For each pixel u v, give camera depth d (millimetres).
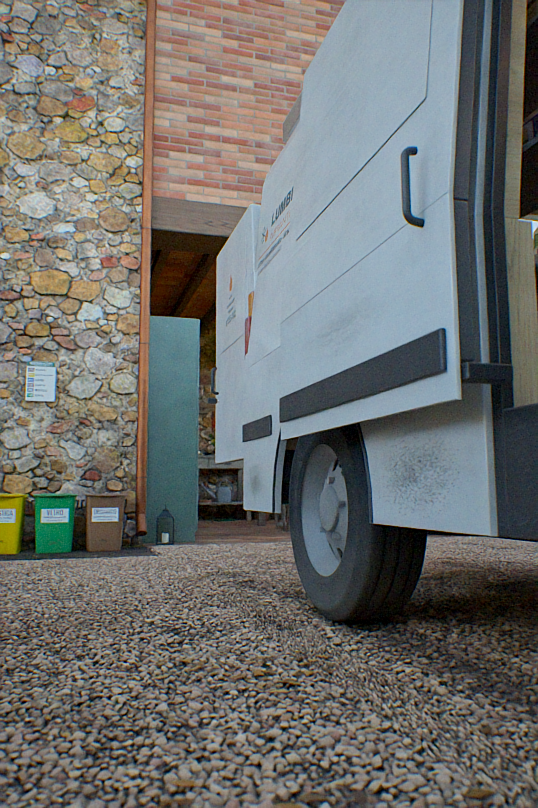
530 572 3267
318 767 1016
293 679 1426
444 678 1479
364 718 1199
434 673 1510
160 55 5422
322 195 1928
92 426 4927
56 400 4862
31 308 4902
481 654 1694
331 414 1731
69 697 1338
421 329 1297
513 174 1358
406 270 1364
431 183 1287
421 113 1373
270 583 2944
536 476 1142
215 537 5725
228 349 3741
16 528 4322
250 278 3322
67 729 1162
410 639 1838
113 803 868
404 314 1366
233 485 9250
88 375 4939
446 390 1203
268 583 2960
